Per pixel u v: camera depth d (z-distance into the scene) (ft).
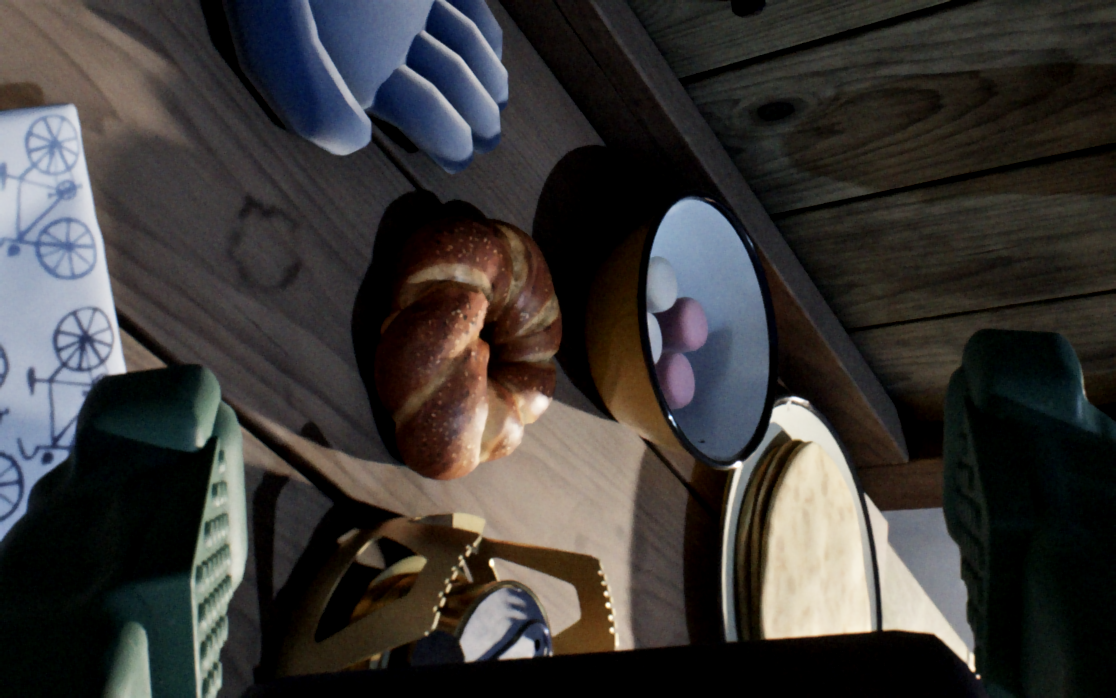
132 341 1.121
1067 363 0.445
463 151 1.501
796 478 2.184
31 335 0.981
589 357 1.774
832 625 2.143
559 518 1.639
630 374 1.686
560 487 1.660
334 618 1.245
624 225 2.022
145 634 0.325
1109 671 0.295
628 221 2.038
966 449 0.437
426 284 1.421
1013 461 0.403
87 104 1.145
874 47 1.897
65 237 1.030
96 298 1.037
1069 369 0.440
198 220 1.226
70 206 1.044
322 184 1.401
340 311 1.372
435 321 1.374
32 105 1.092
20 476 0.942
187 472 0.395
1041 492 0.384
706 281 2.084
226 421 0.431
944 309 2.325
